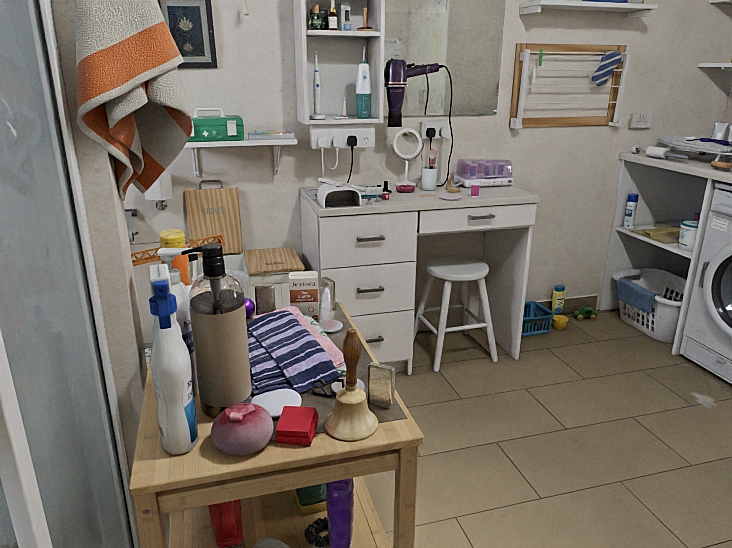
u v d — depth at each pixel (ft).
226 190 8.014
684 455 6.671
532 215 7.985
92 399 3.628
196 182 7.942
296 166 8.254
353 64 7.973
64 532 3.884
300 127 8.087
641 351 9.124
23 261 3.245
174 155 3.549
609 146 9.603
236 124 7.125
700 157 9.151
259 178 8.164
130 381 3.686
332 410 2.919
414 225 7.532
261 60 7.653
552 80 8.918
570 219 9.872
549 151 9.318
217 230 8.135
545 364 8.710
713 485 6.193
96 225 3.315
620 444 6.862
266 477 2.601
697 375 8.416
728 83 9.847
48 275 3.308
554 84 8.950
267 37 7.580
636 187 9.954
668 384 8.172
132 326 3.570
